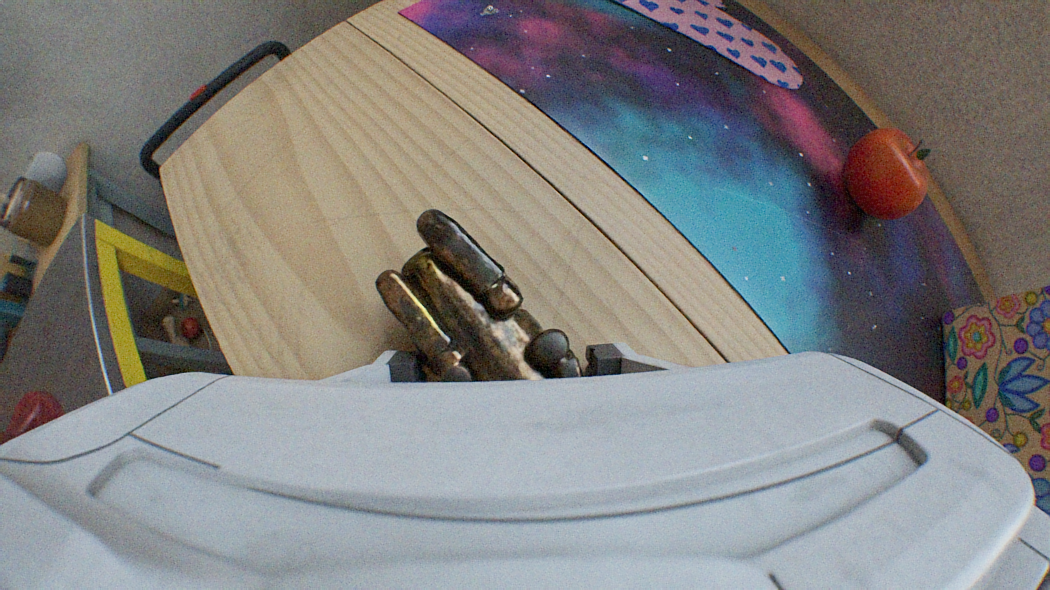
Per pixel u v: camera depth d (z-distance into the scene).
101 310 0.138
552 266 0.152
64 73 0.197
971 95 0.120
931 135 0.181
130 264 0.204
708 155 0.172
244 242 0.149
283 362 0.135
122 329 0.153
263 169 0.160
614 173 0.166
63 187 0.265
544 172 0.164
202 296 0.140
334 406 0.061
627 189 0.164
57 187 0.250
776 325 0.148
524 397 0.066
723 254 0.156
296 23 0.535
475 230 0.155
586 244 0.155
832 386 0.058
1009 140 0.105
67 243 0.138
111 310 0.149
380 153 0.164
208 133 0.168
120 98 0.325
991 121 0.114
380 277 0.104
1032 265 0.121
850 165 0.157
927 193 0.191
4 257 0.178
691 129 0.176
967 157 0.154
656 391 0.066
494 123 0.171
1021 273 0.136
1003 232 0.145
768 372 0.069
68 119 0.248
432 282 0.110
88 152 0.309
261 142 0.165
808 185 0.172
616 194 0.163
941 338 0.151
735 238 0.159
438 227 0.108
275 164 0.161
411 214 0.156
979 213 0.166
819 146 0.183
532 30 0.193
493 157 0.165
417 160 0.164
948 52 0.119
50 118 0.213
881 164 0.132
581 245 0.155
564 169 0.165
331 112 0.171
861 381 0.057
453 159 0.164
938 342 0.150
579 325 0.146
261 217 0.153
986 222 0.161
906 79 0.173
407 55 0.185
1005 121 0.101
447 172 0.162
